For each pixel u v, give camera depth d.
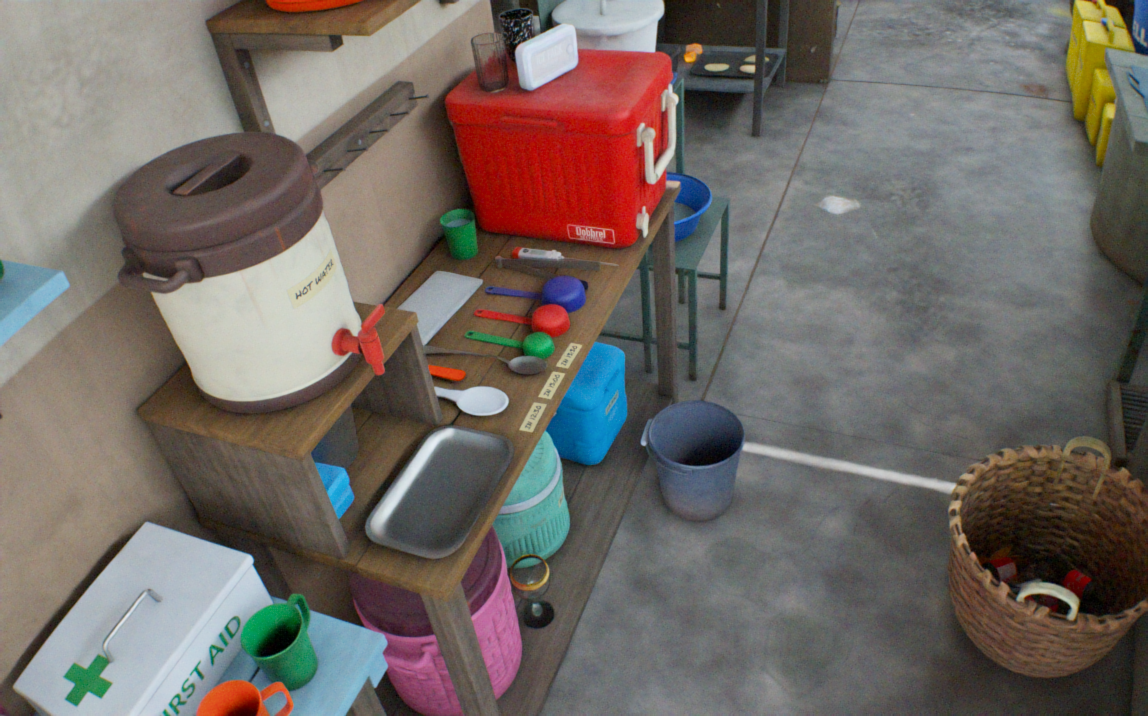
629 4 2.186
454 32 1.878
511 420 1.460
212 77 1.267
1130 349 2.336
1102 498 1.891
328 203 1.571
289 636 1.143
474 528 1.289
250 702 1.050
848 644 1.945
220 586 1.118
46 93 1.008
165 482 1.316
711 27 4.266
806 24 4.085
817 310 2.876
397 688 1.759
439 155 1.903
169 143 1.214
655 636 2.011
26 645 1.098
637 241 1.851
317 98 1.496
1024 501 1.998
